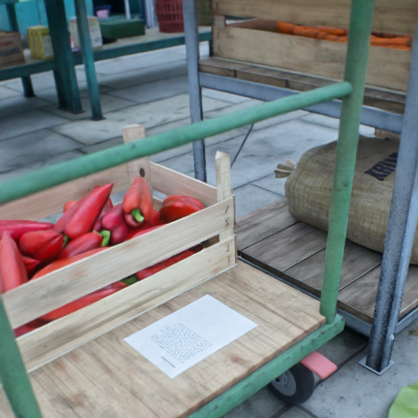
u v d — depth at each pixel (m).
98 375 0.765
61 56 2.596
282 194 1.760
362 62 0.624
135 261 0.825
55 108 2.797
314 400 0.990
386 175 1.123
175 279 0.904
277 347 0.806
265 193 1.770
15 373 0.475
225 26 1.036
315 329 0.856
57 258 0.862
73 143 2.283
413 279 1.099
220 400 0.739
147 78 3.313
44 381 0.758
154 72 3.460
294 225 1.313
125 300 0.845
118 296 0.831
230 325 0.853
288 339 0.821
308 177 1.204
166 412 0.703
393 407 0.932
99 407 0.713
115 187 1.081
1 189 0.399
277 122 2.432
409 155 0.786
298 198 1.230
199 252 0.920
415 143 0.769
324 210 1.188
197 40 1.055
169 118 2.542
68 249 0.863
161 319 0.872
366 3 0.583
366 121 0.819
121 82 3.249
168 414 0.700
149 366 0.779
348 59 0.628
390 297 0.935
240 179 1.877
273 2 0.899
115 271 0.806
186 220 0.864
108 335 0.842
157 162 2.046
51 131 2.448
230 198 0.915
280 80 0.914
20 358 0.476
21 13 4.394
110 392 0.736
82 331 0.810
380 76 0.811
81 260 0.755
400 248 0.873
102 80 3.324
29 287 0.714
